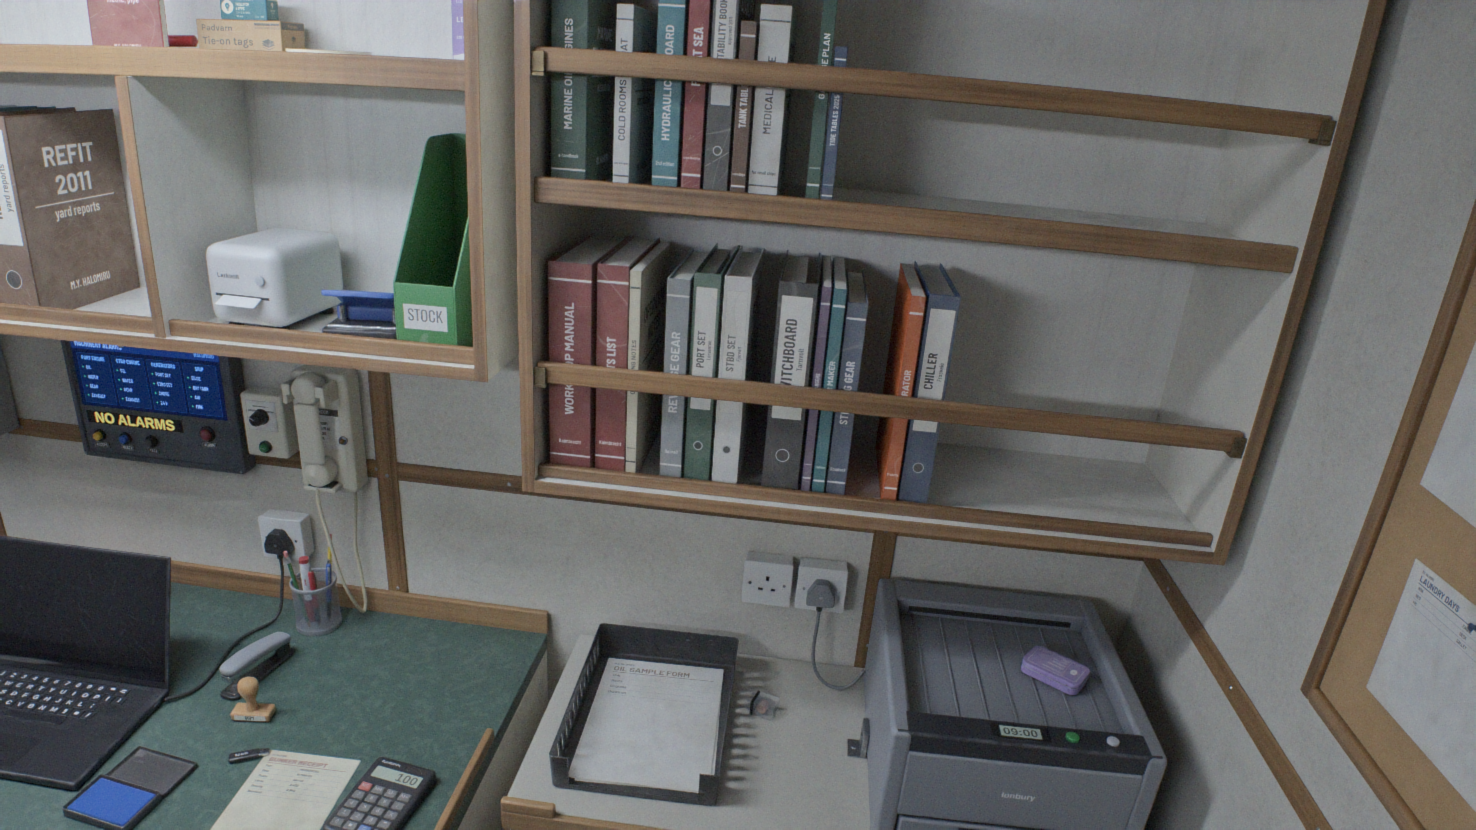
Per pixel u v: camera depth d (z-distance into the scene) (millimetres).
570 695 1503
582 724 1433
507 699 1480
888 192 1304
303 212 1409
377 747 1351
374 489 1603
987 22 1210
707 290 1134
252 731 1357
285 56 1085
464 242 1211
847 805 1314
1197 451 1235
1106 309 1338
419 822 1223
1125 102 972
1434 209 843
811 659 1642
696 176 1084
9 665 1414
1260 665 1090
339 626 1628
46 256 1275
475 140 1091
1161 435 1109
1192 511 1231
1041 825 1188
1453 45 826
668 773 1341
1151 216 1282
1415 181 875
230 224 1356
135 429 1567
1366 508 912
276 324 1274
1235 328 1155
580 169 1095
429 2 1272
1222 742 1160
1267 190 1098
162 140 1185
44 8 1325
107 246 1394
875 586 1566
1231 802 1116
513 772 1517
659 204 1069
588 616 1657
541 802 1252
